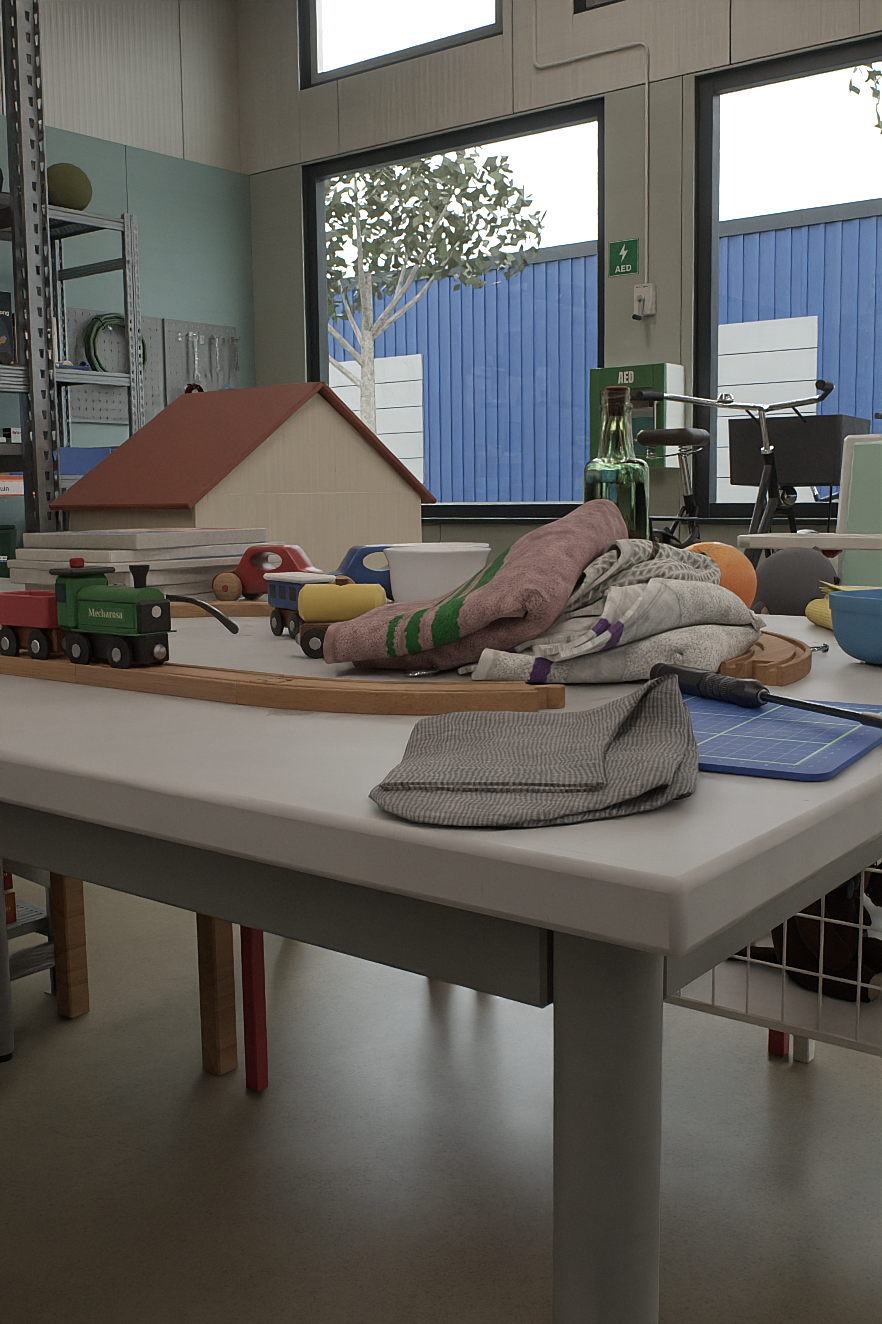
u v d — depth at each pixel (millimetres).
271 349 6510
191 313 6241
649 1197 467
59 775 565
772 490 4219
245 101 6438
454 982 501
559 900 407
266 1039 1880
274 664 889
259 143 6410
